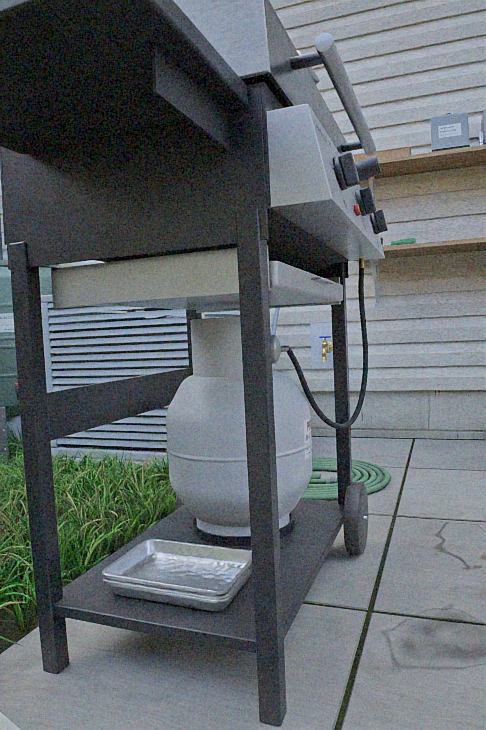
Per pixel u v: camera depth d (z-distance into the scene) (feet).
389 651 2.853
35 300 2.706
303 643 2.977
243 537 3.445
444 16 7.656
